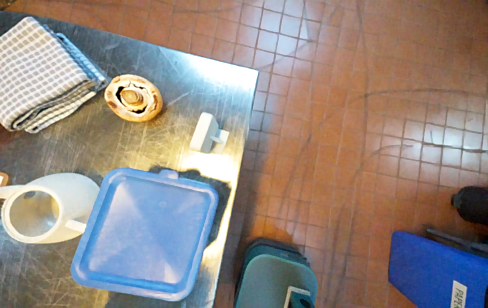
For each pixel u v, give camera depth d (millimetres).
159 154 407
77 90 364
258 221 1299
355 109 1423
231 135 424
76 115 400
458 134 1474
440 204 1421
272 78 1383
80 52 397
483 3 1582
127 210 305
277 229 1307
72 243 382
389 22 1493
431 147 1449
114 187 304
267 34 1403
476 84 1518
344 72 1435
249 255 1091
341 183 1370
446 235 1266
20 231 325
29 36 338
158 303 387
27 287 370
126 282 294
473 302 864
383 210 1382
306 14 1440
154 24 1336
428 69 1492
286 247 1211
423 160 1436
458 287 937
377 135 1421
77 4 1302
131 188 308
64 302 374
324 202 1349
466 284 908
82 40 412
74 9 1298
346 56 1445
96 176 394
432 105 1474
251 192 1310
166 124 413
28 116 351
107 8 1317
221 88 430
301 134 1372
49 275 375
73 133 397
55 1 1291
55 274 376
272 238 1299
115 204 305
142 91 375
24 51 340
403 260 1251
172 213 311
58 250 380
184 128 416
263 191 1317
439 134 1461
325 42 1438
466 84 1510
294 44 1416
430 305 1050
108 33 417
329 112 1402
